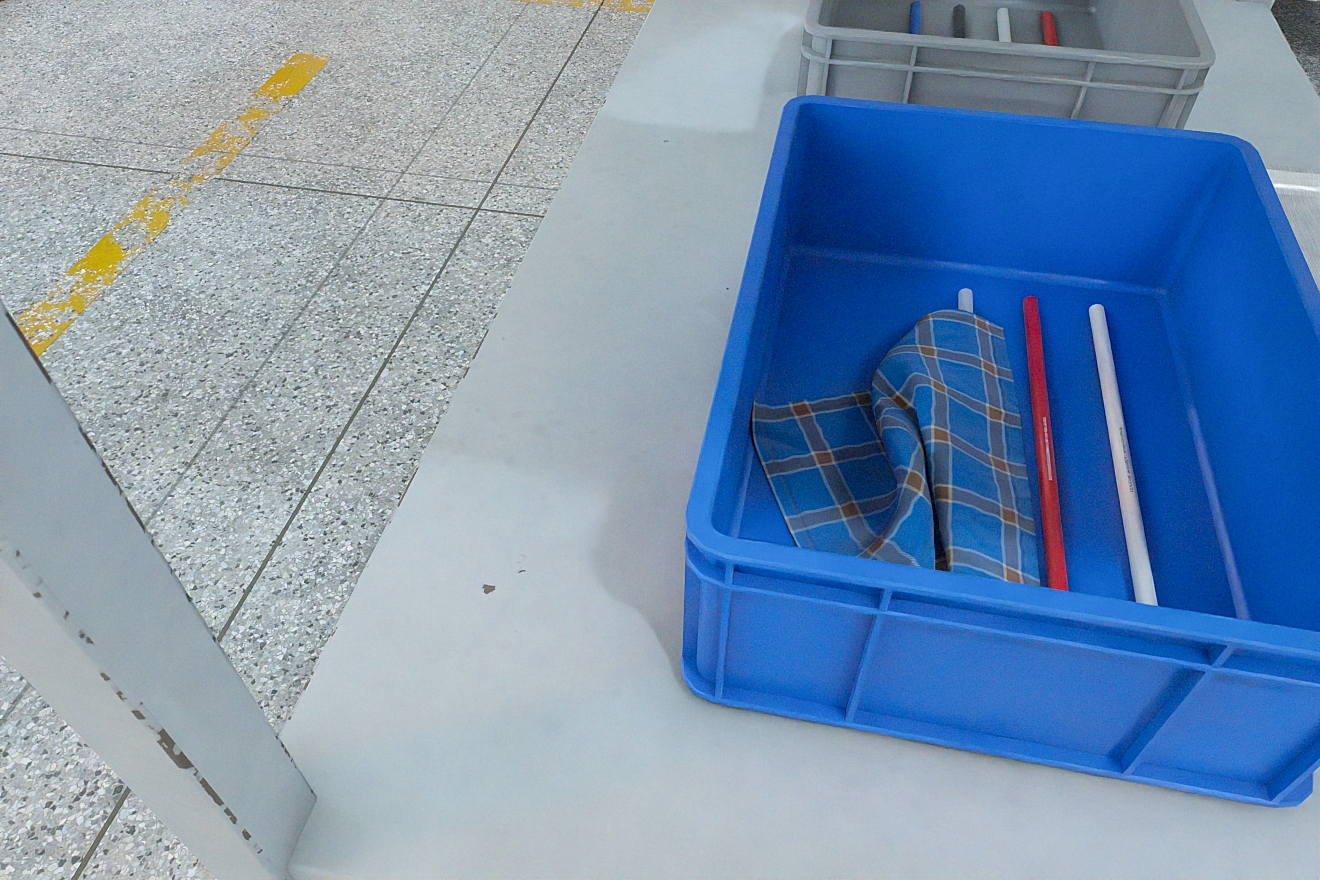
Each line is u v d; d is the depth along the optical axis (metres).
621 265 0.735
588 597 0.525
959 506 0.529
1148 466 0.575
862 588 0.393
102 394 0.928
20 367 0.242
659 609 0.519
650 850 0.431
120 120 1.300
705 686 0.473
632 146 0.857
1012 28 0.999
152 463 0.865
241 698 0.369
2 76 1.391
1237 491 0.535
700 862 0.427
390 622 0.514
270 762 0.399
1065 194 0.654
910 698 0.446
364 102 1.333
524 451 0.600
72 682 0.301
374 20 1.520
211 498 0.836
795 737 0.468
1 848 0.630
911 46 0.720
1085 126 0.619
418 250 1.090
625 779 0.454
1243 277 0.568
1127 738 0.432
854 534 0.539
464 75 1.388
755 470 0.574
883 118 0.641
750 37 1.012
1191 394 0.615
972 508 0.531
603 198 0.799
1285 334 0.508
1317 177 0.790
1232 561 0.525
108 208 1.152
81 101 1.338
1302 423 0.477
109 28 1.502
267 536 0.807
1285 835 0.435
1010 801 0.446
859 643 0.422
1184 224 0.651
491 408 0.627
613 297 0.707
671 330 0.681
